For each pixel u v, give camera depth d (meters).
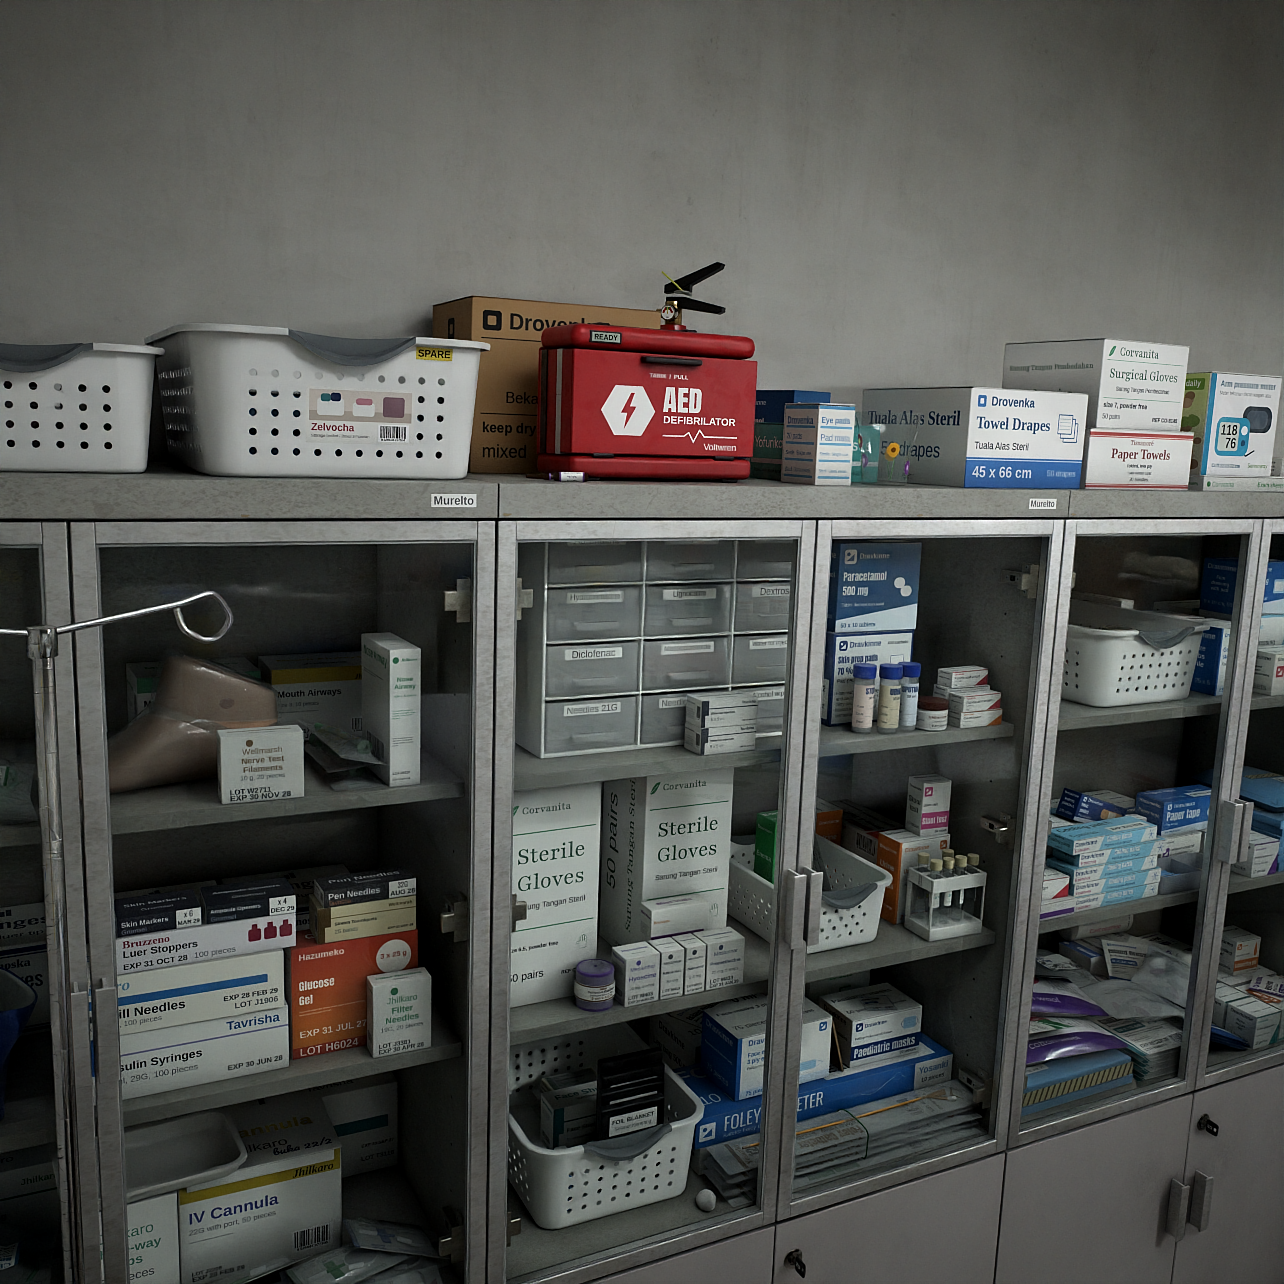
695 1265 1.651
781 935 1.623
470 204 1.714
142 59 1.500
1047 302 2.225
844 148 1.975
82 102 1.478
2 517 1.119
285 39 1.570
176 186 1.541
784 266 1.961
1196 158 2.333
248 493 1.214
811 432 1.578
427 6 1.643
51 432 1.204
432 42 1.653
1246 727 1.993
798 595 1.544
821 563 1.551
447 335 1.630
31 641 0.909
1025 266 2.187
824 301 2.007
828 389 2.039
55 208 1.484
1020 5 2.086
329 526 1.260
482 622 1.355
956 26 2.034
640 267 1.848
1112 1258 2.068
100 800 1.203
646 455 1.531
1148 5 2.216
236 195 1.574
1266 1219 2.260
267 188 1.590
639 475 1.495
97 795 1.201
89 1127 1.251
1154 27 2.231
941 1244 1.868
